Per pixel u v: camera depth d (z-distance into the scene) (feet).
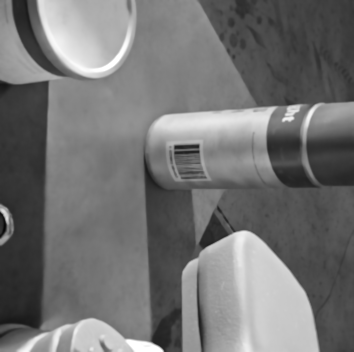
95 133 2.423
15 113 2.197
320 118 2.280
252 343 0.372
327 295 9.270
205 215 2.815
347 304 9.620
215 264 0.412
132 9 2.131
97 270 2.418
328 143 2.244
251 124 2.391
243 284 0.397
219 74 2.892
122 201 2.505
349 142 2.211
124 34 2.115
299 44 8.921
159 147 2.547
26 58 1.997
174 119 2.573
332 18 9.489
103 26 2.057
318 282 9.124
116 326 2.473
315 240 9.092
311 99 9.088
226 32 7.907
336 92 9.521
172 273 2.676
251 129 2.382
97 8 2.042
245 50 8.142
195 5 2.796
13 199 2.186
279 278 0.426
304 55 8.996
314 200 9.092
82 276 2.371
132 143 2.544
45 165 2.273
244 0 8.148
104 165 2.449
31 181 2.234
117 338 0.480
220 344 0.376
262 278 0.408
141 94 2.580
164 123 2.578
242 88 2.996
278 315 0.401
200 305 0.399
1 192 2.156
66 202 2.330
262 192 8.318
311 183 2.337
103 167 2.446
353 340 9.717
